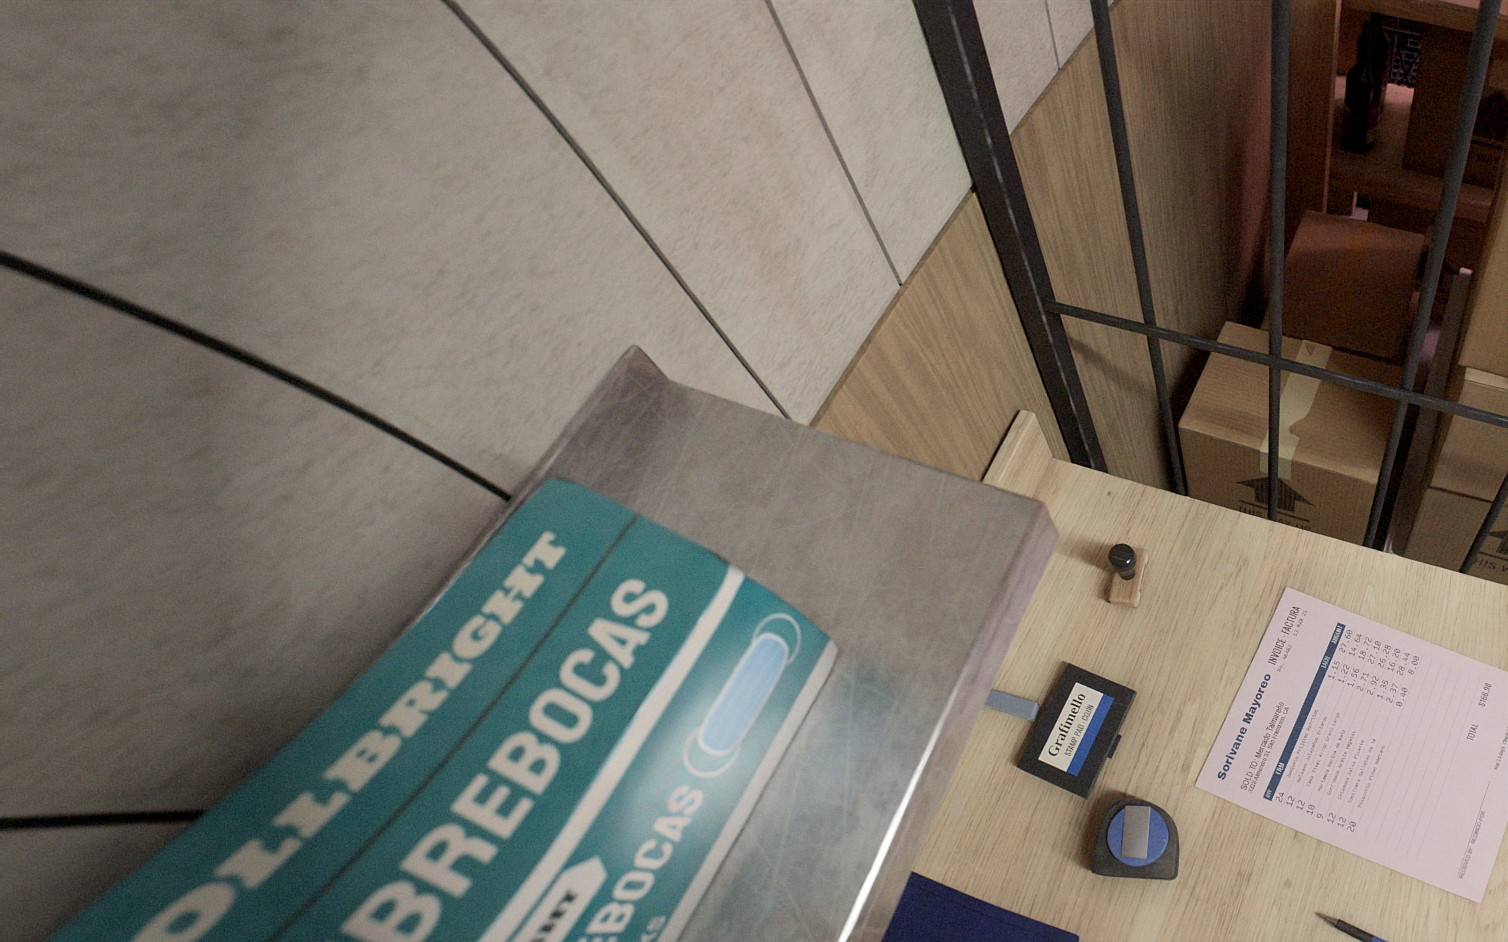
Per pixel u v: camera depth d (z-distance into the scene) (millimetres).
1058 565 889
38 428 236
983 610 364
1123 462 1290
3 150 222
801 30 458
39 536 242
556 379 367
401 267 295
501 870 222
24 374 232
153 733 272
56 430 238
